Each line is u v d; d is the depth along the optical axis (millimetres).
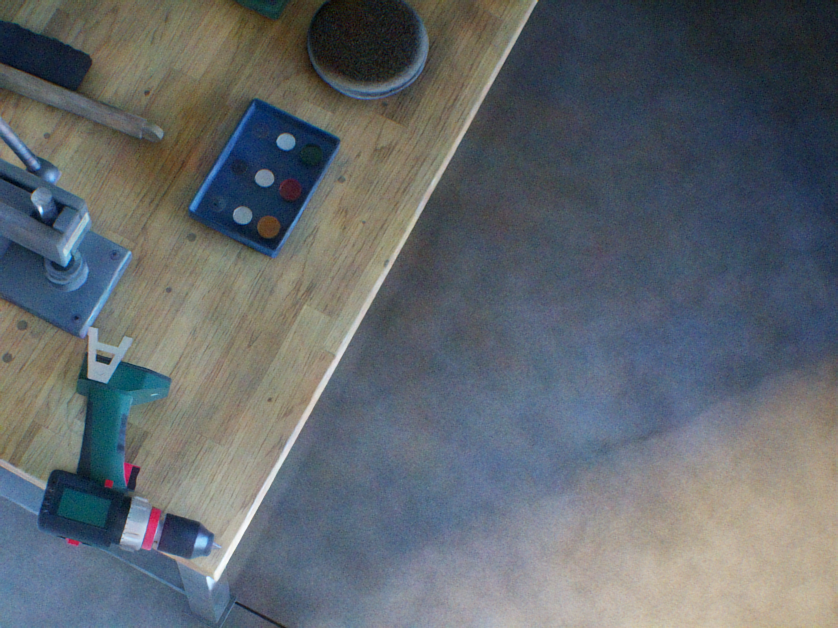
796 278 2888
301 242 1948
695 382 2841
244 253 1945
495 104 2972
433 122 1986
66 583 2760
